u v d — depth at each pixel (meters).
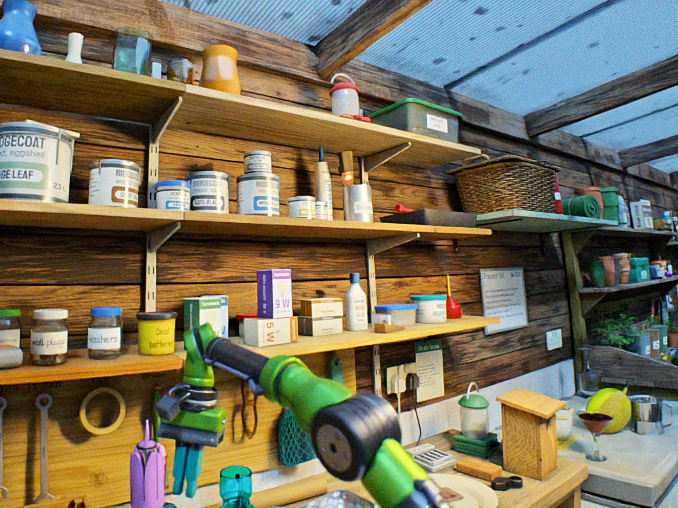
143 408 0.988
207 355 0.620
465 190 1.609
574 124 2.262
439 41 1.463
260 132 1.212
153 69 1.165
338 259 1.376
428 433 1.440
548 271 2.029
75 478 0.887
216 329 0.926
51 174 0.802
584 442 1.282
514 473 1.068
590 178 2.497
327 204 1.202
